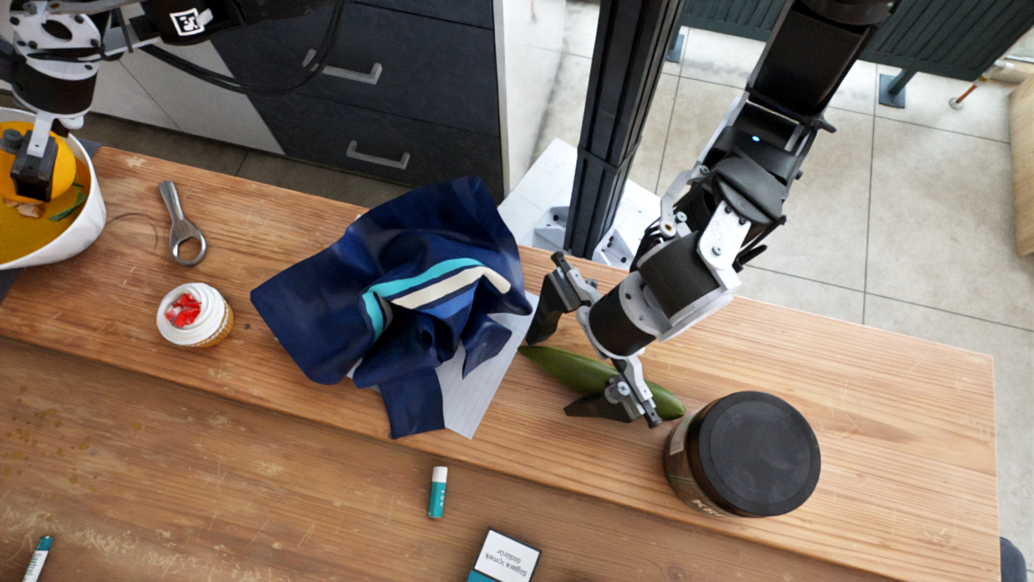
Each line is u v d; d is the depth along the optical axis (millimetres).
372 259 623
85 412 609
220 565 556
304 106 1320
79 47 450
